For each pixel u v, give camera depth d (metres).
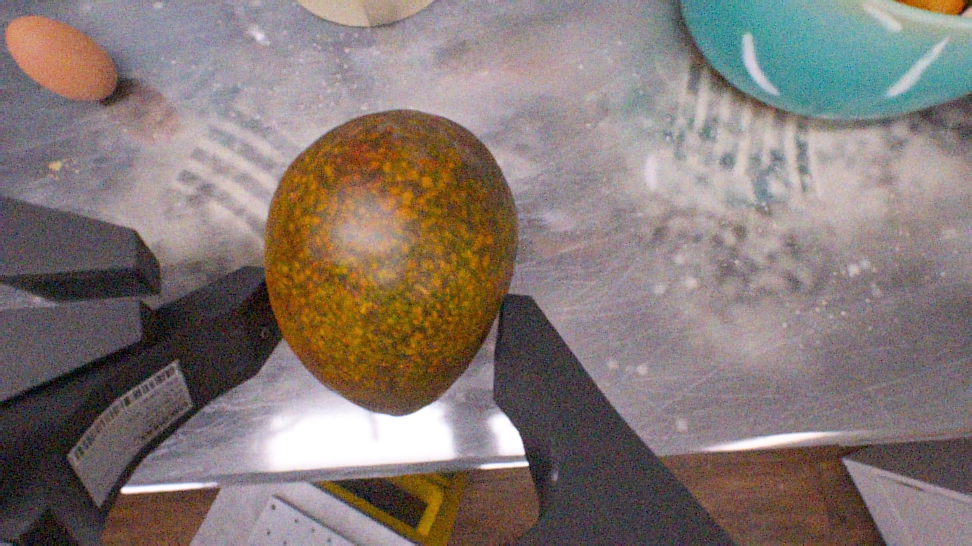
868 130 0.264
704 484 1.046
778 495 1.033
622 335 0.248
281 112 0.289
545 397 0.091
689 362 0.243
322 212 0.089
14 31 0.244
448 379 0.117
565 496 0.072
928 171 0.257
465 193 0.096
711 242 0.256
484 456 0.240
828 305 0.245
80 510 0.077
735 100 0.273
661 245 0.257
